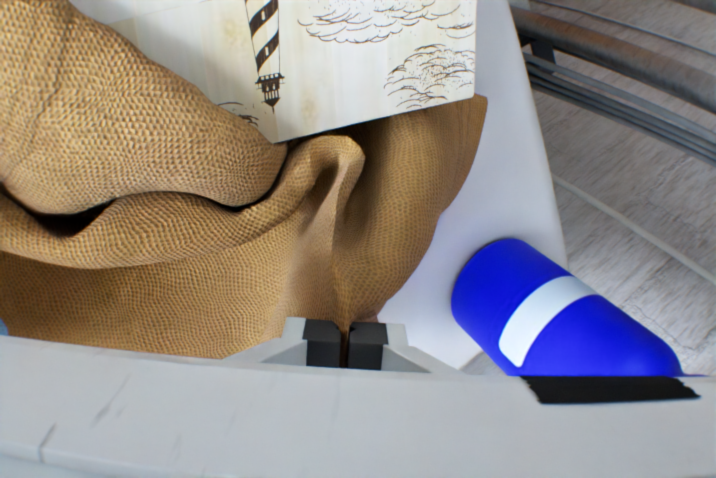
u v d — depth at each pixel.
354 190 0.227
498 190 0.341
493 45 0.289
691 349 0.455
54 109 0.144
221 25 0.167
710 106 0.404
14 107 0.141
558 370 0.285
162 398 0.095
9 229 0.166
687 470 0.080
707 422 0.094
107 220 0.176
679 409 0.099
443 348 0.389
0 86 0.135
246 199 0.192
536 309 0.308
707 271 0.434
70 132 0.149
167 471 0.077
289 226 0.239
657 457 0.084
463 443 0.089
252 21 0.170
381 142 0.219
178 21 0.160
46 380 0.095
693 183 0.571
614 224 0.579
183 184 0.175
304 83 0.188
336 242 0.179
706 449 0.085
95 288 0.233
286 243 0.242
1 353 0.102
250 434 0.087
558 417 0.097
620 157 0.638
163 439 0.084
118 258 0.180
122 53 0.145
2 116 0.142
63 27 0.134
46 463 0.077
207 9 0.162
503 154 0.329
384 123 0.224
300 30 0.179
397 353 0.140
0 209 0.167
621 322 0.285
